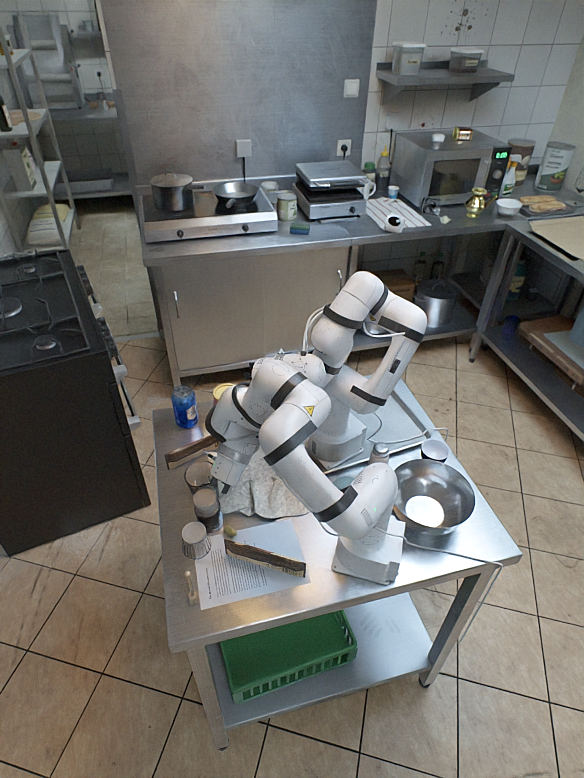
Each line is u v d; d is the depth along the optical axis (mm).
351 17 2400
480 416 2742
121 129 2450
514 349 2826
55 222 3998
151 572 2006
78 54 4593
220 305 2491
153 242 2320
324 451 1285
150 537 2130
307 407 898
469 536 1147
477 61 2507
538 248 2367
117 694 1666
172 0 2186
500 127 2951
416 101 2731
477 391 2907
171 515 1181
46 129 4901
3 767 1510
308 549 1115
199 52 2332
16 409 1653
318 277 2561
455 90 2747
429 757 1543
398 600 1729
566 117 2928
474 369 3069
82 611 1881
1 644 1785
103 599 1917
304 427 876
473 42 2614
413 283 3147
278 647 1592
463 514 1151
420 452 1347
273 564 1050
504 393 2896
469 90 2767
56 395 1691
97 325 1788
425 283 3060
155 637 1810
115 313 3519
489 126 2930
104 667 1731
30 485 1867
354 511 851
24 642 1791
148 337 3290
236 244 2316
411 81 2399
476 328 3056
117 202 5206
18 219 3976
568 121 2919
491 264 3259
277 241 2347
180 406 1341
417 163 2604
